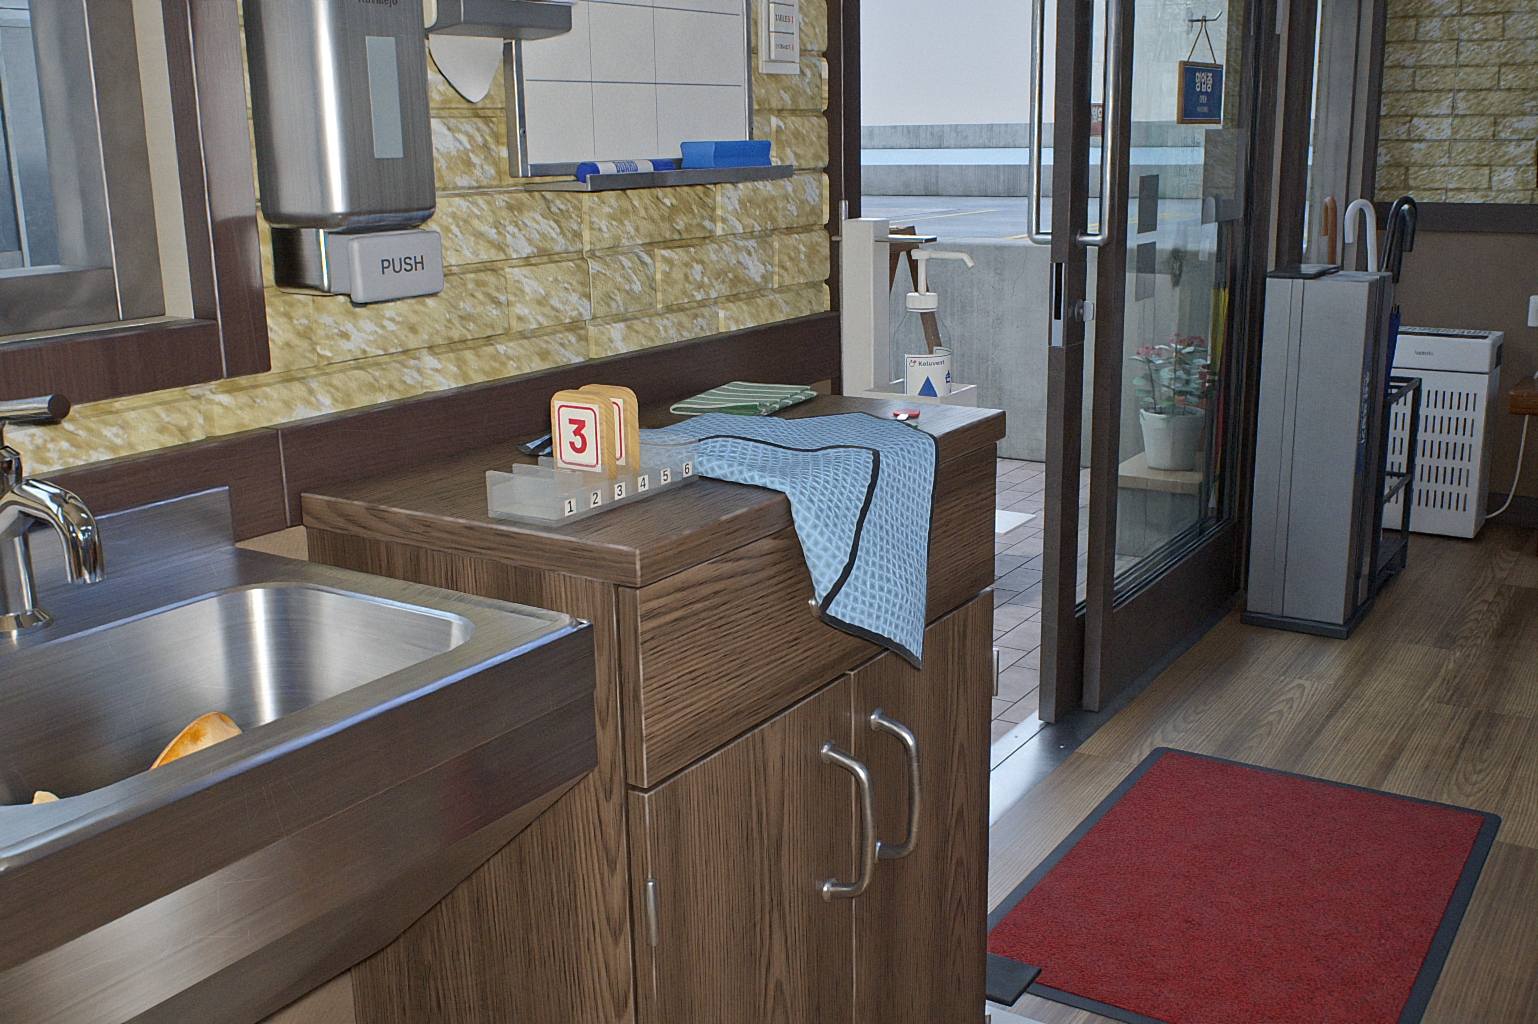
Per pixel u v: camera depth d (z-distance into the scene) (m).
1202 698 3.057
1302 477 3.372
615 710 1.048
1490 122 4.135
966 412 1.460
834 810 1.285
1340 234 4.264
